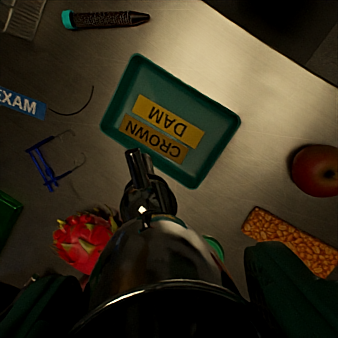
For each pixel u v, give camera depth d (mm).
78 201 473
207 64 374
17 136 475
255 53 357
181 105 391
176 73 386
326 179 318
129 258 68
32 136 468
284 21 1089
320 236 385
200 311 96
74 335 57
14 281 545
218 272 69
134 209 118
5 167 495
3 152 489
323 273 381
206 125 388
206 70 375
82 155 444
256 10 1104
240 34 357
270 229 385
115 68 407
